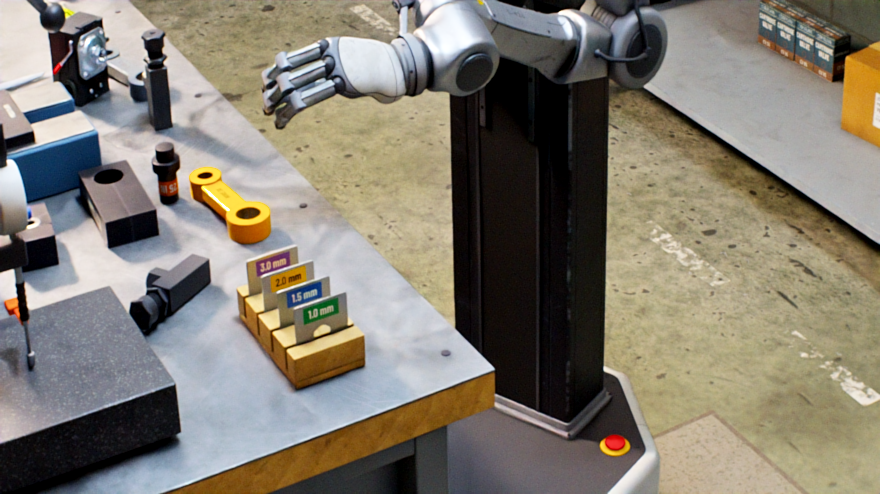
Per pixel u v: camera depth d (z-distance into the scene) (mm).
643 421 2649
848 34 3900
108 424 1503
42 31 2435
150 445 1545
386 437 1600
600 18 2176
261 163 2037
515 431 2633
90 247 1873
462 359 1657
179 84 2248
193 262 1781
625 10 2149
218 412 1591
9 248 1487
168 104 2119
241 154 2060
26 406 1498
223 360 1668
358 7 4920
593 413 2655
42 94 2078
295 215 1921
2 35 2430
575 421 2623
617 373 2762
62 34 2165
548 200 2475
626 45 2152
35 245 1822
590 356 2621
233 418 1582
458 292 2661
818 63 3947
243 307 1714
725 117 3773
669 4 4363
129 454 1536
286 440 1550
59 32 2167
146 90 2198
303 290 1651
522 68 2418
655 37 2177
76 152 1979
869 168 3541
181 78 2265
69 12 2384
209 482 1510
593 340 2617
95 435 1500
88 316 1629
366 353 1672
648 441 2598
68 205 1961
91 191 1921
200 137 2105
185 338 1705
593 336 2614
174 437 1558
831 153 3607
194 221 1917
